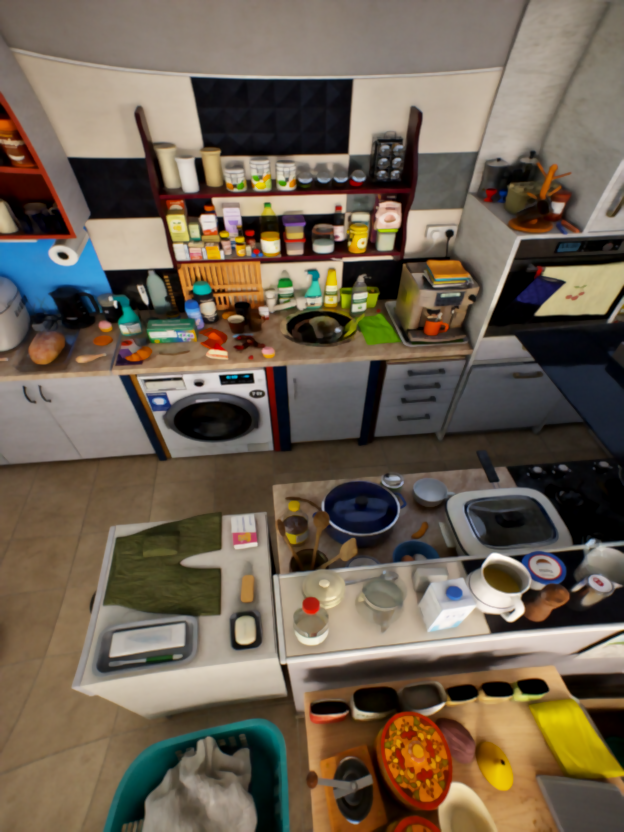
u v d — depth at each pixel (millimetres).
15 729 1988
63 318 2536
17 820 1854
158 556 1614
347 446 3100
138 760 1702
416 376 2614
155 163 2042
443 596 1011
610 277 2125
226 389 2535
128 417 2621
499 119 2111
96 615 1474
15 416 2514
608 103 1854
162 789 1646
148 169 1966
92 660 1381
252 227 2394
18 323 2402
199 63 1875
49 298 2587
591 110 1928
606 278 2128
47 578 2405
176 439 2837
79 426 2635
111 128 1993
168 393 2510
